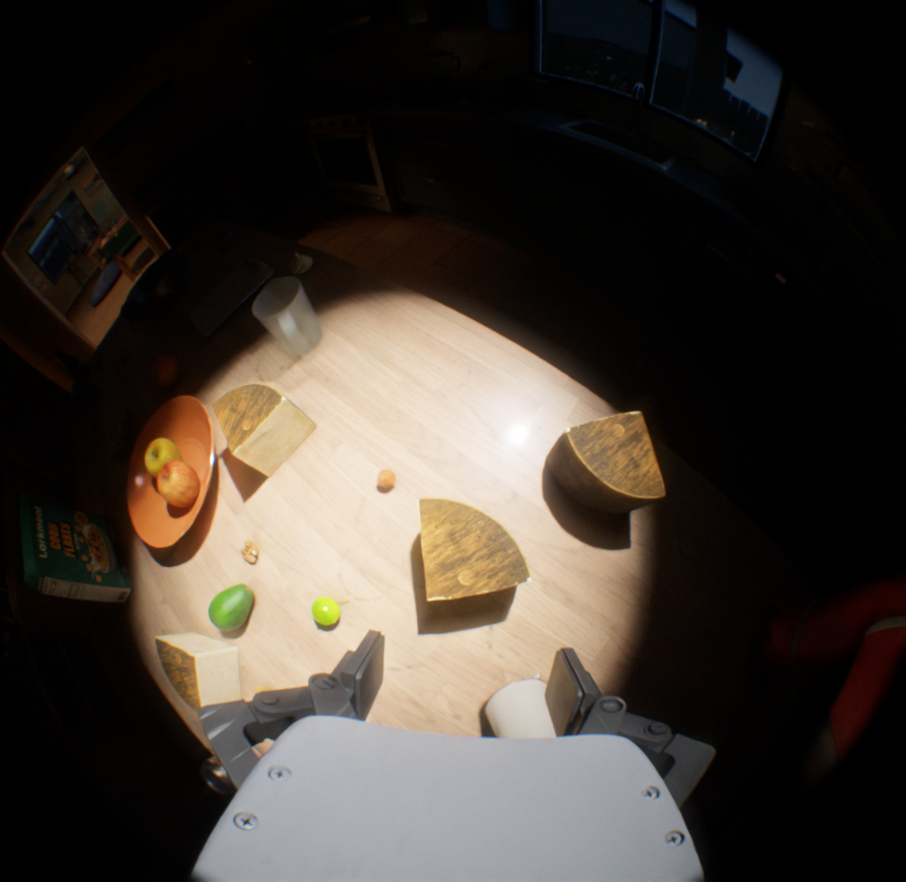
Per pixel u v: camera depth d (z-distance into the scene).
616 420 0.343
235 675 0.341
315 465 0.456
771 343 0.966
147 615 0.378
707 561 0.366
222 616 0.332
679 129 0.769
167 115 0.753
